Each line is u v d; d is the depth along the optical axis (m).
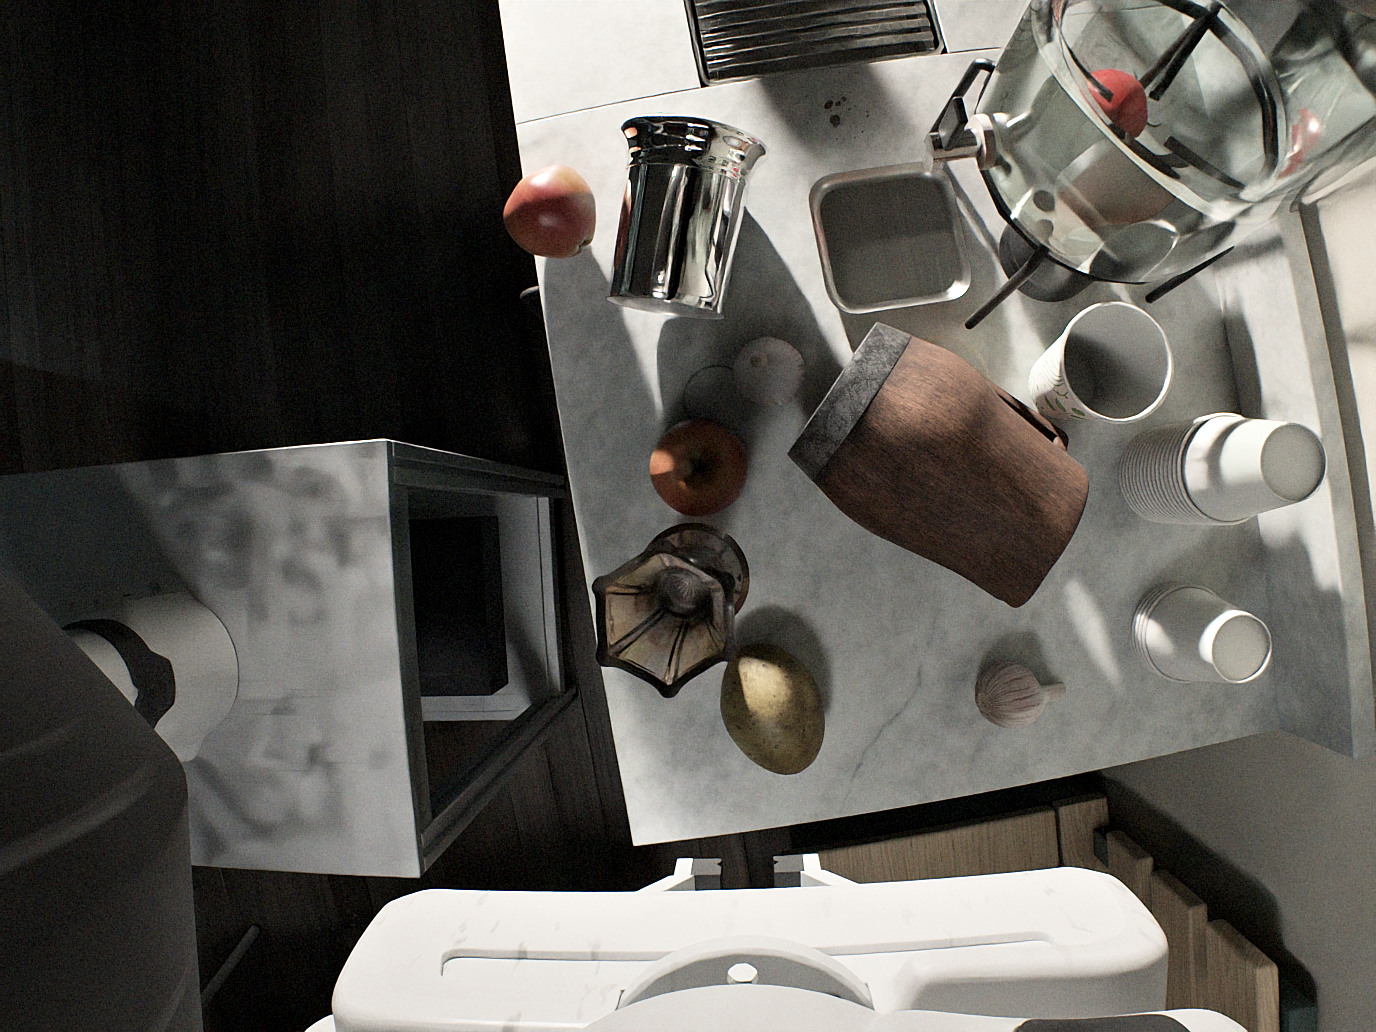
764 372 0.606
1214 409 0.636
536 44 0.670
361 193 1.625
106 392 1.676
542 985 0.185
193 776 0.813
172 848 0.060
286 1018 1.676
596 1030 0.133
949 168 0.648
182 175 1.654
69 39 1.672
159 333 1.663
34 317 1.688
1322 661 0.567
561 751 1.617
